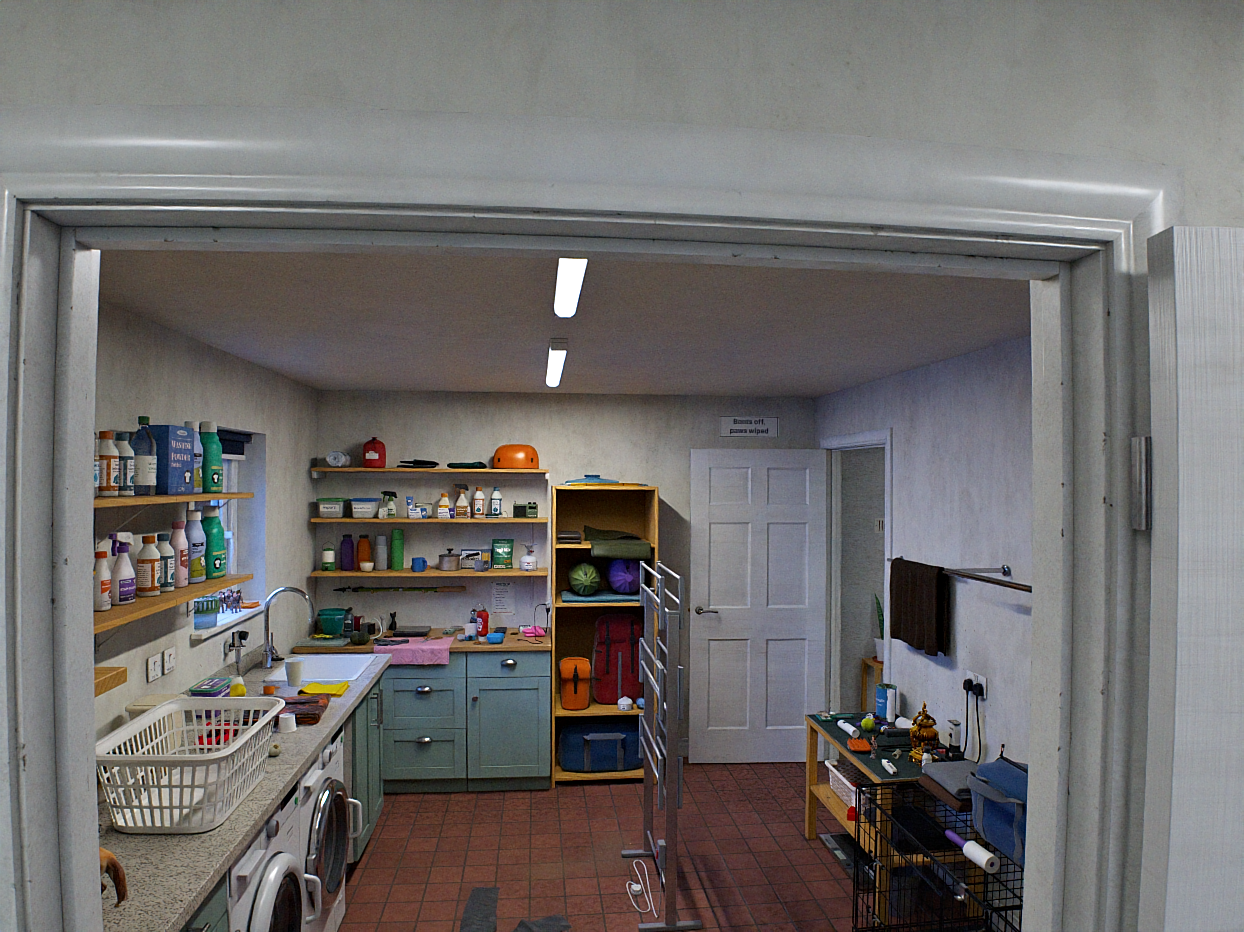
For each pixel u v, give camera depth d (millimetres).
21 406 551
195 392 3017
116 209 560
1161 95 658
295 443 4326
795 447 5095
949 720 3133
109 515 2386
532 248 634
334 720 2813
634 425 4979
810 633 4858
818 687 4854
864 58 627
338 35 580
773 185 602
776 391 4774
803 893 3272
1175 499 569
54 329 589
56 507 589
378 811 3763
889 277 2068
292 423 4268
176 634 2853
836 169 604
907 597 3619
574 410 4938
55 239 586
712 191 600
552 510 4502
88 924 602
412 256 1900
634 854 3609
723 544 4856
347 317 2621
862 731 3568
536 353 3383
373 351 3329
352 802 2972
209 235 605
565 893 3277
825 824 3956
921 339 2971
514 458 4654
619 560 4622
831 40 624
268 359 3542
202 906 1728
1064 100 647
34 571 566
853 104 625
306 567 4546
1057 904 678
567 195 585
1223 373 565
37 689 566
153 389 2671
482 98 592
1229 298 566
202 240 604
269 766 2338
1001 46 641
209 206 568
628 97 604
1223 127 665
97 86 559
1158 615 588
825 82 622
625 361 3603
